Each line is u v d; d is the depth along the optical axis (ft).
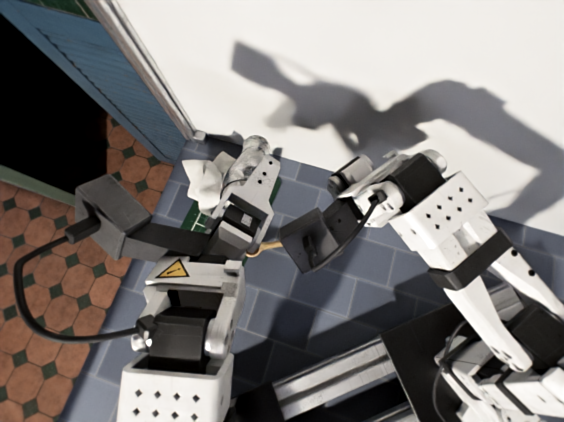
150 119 3.114
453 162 1.250
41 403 3.753
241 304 0.635
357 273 1.556
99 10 0.969
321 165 1.690
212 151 1.773
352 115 1.159
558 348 0.602
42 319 4.030
